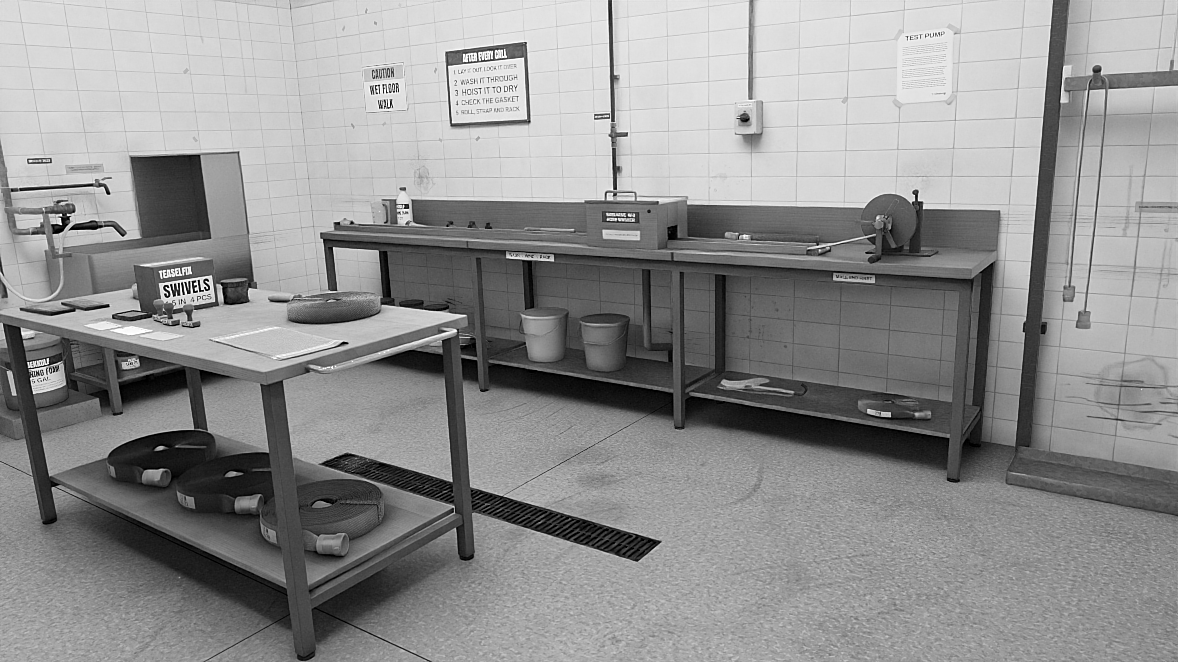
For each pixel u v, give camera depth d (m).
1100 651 2.085
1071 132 3.091
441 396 4.393
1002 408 3.429
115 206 4.687
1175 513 2.784
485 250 4.234
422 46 4.866
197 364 2.126
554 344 4.292
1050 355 3.285
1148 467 3.059
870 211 3.263
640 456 3.473
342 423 4.019
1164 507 2.799
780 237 3.630
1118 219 3.061
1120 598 2.313
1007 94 3.186
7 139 4.218
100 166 4.598
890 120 3.452
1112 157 3.033
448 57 4.752
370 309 2.532
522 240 4.176
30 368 4.032
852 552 2.621
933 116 3.354
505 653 2.167
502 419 3.996
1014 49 3.142
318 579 2.221
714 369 4.084
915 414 3.257
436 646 2.208
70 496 3.264
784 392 3.678
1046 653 2.085
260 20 5.303
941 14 3.261
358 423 4.011
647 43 4.024
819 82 3.588
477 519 2.945
